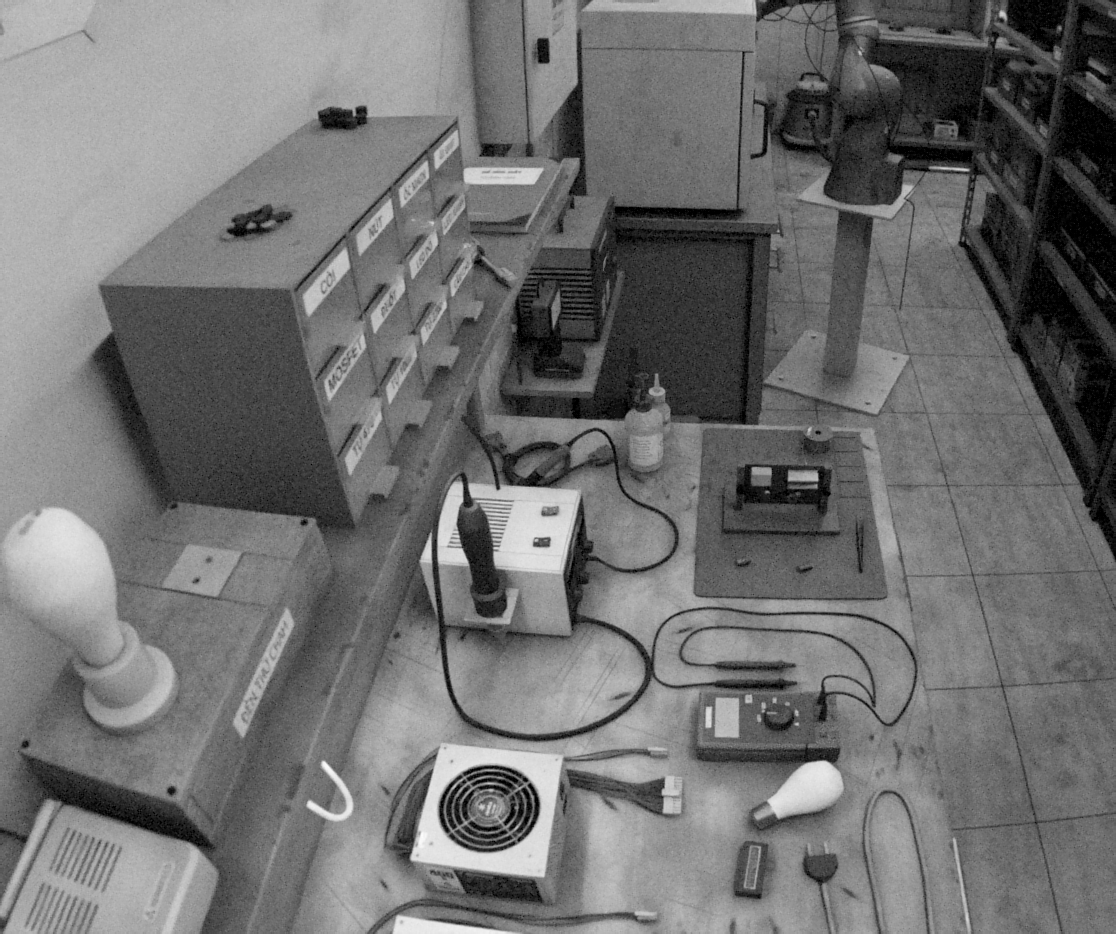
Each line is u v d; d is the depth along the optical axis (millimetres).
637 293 2486
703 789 913
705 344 2576
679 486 1387
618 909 772
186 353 499
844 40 2676
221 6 658
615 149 2229
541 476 1189
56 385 480
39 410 461
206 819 343
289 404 519
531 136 1533
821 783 870
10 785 340
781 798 872
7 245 424
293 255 514
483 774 845
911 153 5484
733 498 1349
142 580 442
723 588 1194
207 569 458
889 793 913
